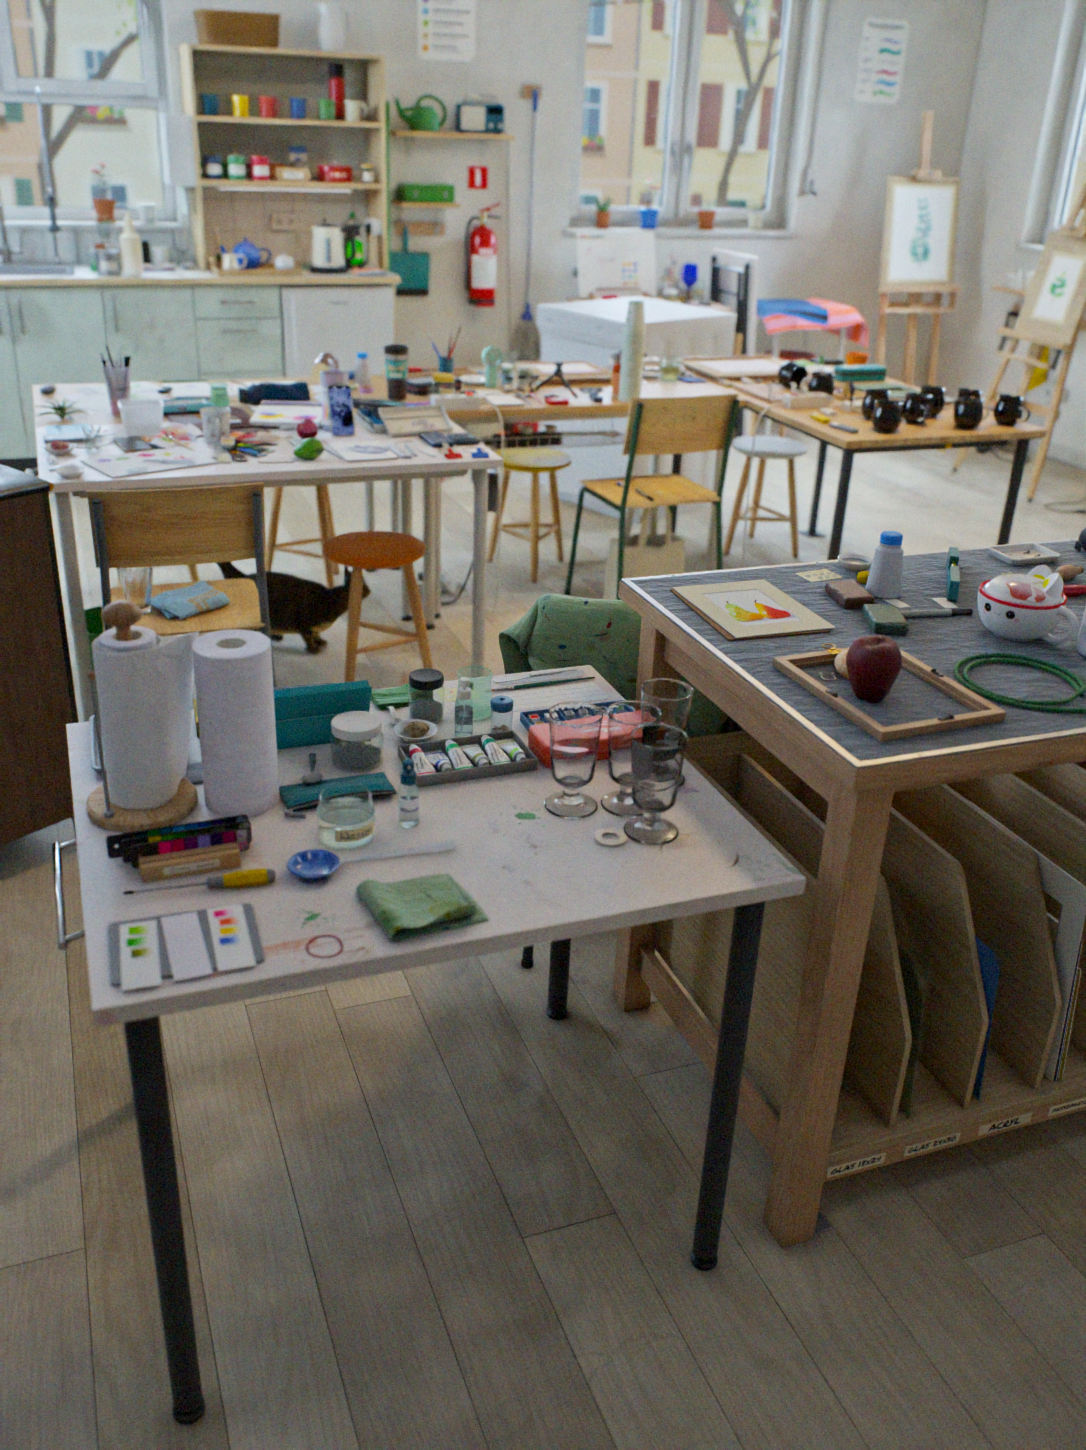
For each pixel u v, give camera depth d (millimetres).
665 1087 2388
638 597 2193
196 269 6113
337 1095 2335
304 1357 1844
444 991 2622
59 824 3161
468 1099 2338
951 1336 1919
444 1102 2329
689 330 5471
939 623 2116
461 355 7012
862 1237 2083
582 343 5544
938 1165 2235
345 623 4463
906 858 2202
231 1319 1896
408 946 1512
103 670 1658
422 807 1814
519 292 6979
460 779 1888
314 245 6123
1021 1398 1829
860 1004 2122
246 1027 2496
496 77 6474
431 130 6328
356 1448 1722
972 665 1941
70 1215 2061
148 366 5942
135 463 3434
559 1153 2226
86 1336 1861
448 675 4088
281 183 6022
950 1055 2152
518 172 6709
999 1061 2248
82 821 1743
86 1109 2277
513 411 4290
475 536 3768
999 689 1874
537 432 4562
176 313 5889
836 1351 1887
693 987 2386
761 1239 2071
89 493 2913
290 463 3517
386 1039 2480
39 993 2565
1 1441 1711
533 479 4815
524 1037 2501
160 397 4208
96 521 2924
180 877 1627
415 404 4244
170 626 3159
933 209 7272
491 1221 2083
